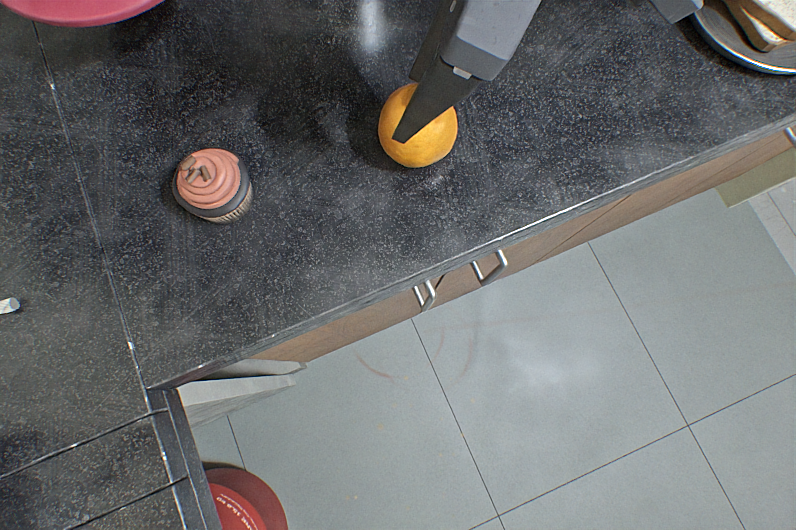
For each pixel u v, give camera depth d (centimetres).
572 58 44.7
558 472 114.7
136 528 36.0
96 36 45.7
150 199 41.9
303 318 39.4
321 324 44.1
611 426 117.0
